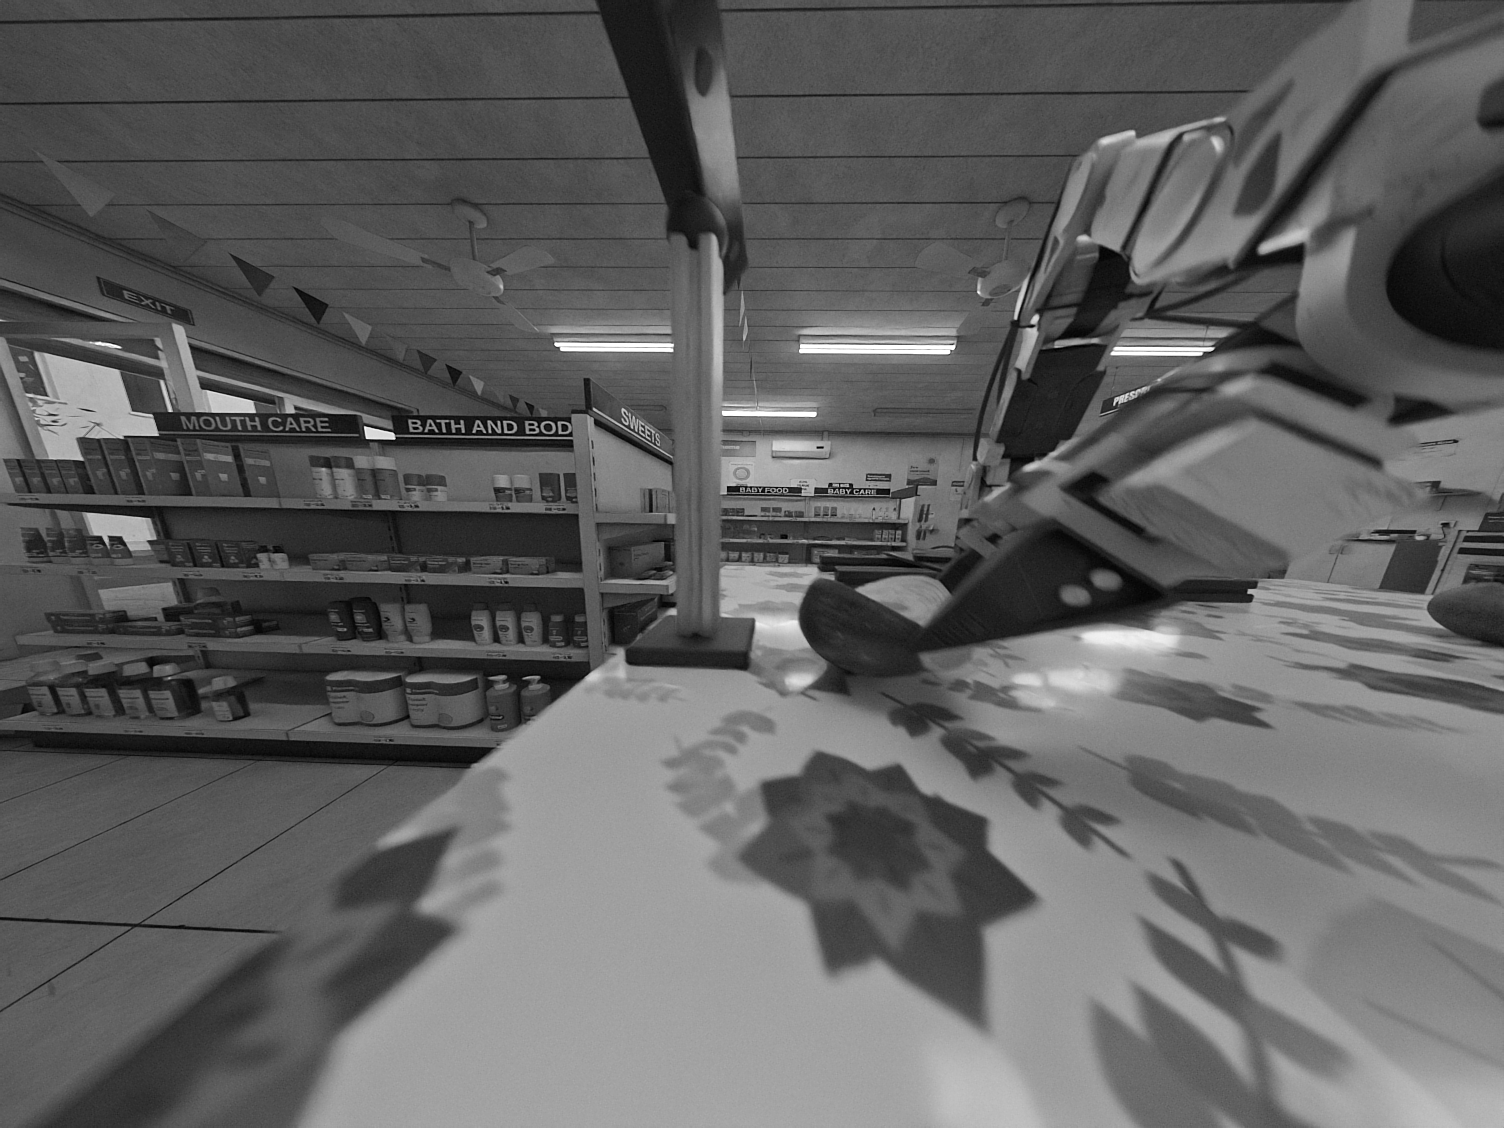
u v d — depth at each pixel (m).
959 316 2.391
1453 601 0.223
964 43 1.036
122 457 0.967
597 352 3.015
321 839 0.779
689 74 0.109
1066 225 0.207
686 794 0.087
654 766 0.097
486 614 1.010
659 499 0.879
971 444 5.470
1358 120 0.072
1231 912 0.063
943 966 0.054
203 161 1.431
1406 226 0.074
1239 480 0.059
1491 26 0.061
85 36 1.058
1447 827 0.082
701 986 0.051
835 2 0.959
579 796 0.086
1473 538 1.466
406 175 1.473
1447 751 0.111
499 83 1.153
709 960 0.054
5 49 1.092
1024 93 1.154
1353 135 0.074
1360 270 0.076
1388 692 0.151
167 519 1.252
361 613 1.010
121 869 0.705
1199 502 0.060
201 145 1.368
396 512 1.223
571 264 1.972
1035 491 0.086
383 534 1.241
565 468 1.176
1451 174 0.072
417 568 0.976
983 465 0.359
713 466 0.163
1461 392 0.076
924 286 2.097
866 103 1.188
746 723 0.118
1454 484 3.367
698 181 0.140
